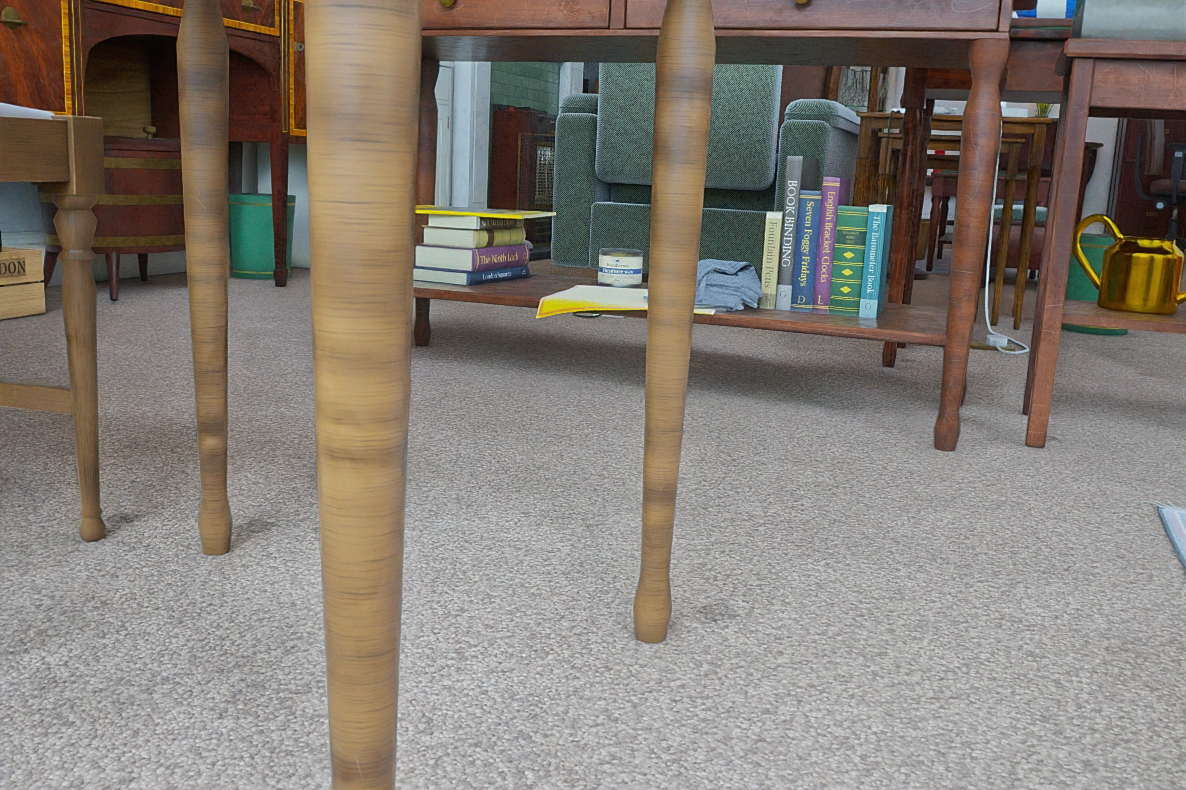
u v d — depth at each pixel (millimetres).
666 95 842
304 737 763
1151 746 798
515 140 4913
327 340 439
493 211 2072
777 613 1020
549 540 1192
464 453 1531
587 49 1936
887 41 1618
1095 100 1600
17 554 1075
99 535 1120
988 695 871
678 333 881
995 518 1340
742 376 2208
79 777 698
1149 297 1725
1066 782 746
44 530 1147
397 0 411
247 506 1258
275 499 1289
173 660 869
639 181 3148
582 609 1010
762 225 3079
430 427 1671
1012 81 2193
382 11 409
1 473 1337
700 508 1329
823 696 860
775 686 873
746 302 1847
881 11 1569
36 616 936
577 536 1209
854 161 3553
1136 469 1607
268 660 878
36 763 711
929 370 2380
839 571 1136
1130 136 7670
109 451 1458
